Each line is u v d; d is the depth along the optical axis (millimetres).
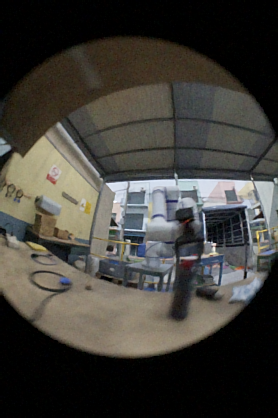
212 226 3720
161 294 260
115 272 1303
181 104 1065
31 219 1008
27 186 963
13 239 286
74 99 159
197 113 1103
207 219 2940
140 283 968
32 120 179
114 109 1368
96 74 106
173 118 1346
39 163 1141
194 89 735
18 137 222
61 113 192
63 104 165
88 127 1725
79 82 117
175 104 1047
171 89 869
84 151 2401
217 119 1012
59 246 1228
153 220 551
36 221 897
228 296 112
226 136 1212
